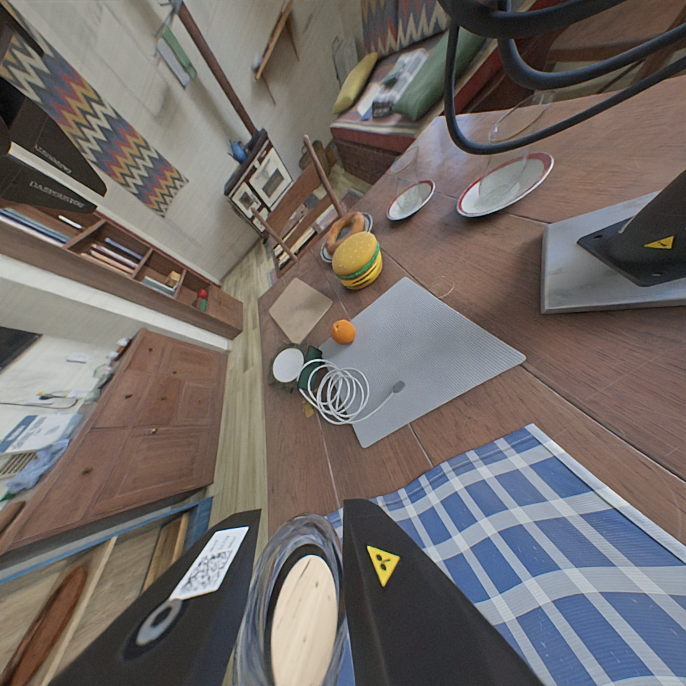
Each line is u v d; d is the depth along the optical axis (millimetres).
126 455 1275
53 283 1473
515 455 204
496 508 199
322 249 581
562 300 224
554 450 194
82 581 1036
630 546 165
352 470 287
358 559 51
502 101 1136
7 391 1401
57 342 1668
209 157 2686
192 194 2888
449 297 311
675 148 249
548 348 224
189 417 1652
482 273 298
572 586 170
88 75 2202
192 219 3086
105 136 2419
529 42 1048
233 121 2545
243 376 1971
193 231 3198
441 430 245
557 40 789
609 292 209
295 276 656
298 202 840
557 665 165
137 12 2073
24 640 1062
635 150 266
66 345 1691
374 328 366
